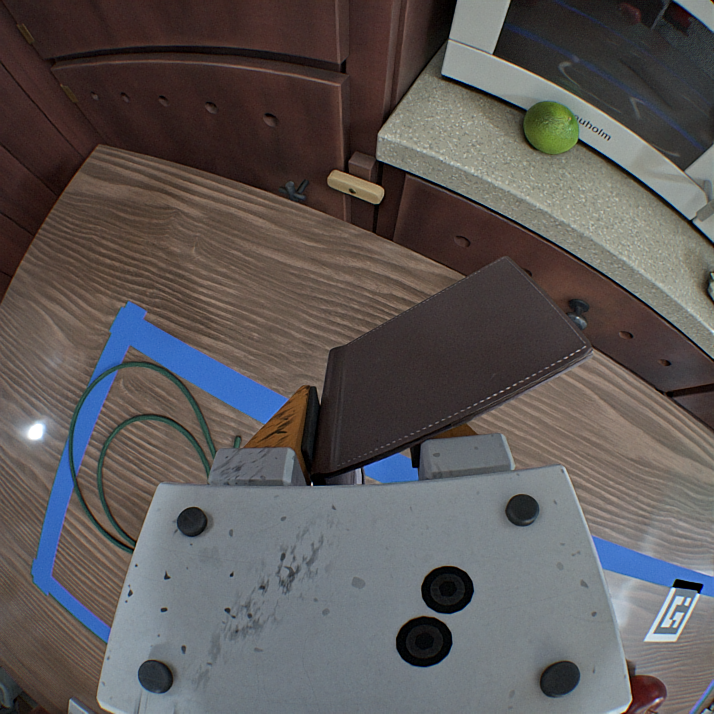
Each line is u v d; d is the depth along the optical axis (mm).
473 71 272
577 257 332
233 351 316
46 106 362
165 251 335
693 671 223
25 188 418
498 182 285
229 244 335
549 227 299
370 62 242
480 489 62
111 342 318
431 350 107
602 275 329
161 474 296
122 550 282
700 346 294
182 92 331
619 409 304
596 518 285
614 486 290
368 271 329
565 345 75
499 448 78
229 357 315
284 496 65
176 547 57
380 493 64
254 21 209
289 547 57
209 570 53
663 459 293
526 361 80
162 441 302
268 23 209
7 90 267
